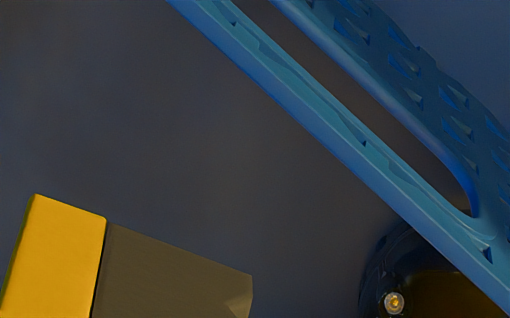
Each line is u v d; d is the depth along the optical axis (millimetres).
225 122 456
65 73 456
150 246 93
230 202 462
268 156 458
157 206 463
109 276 87
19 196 465
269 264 465
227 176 460
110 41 453
